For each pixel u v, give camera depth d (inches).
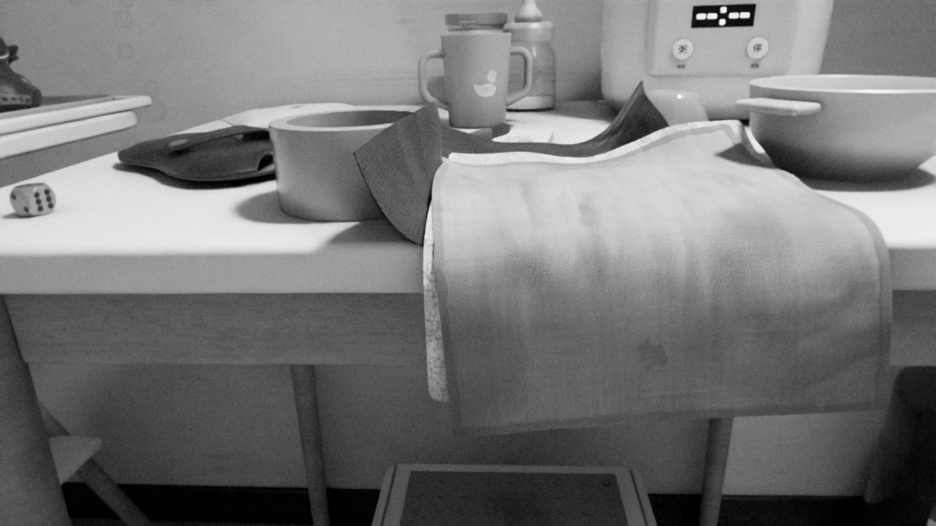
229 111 34.08
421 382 39.58
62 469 32.58
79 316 13.55
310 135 11.64
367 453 41.85
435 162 12.84
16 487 14.45
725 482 40.95
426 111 12.33
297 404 37.73
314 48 32.62
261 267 11.09
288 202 12.57
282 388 40.38
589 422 10.85
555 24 31.48
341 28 32.18
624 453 40.60
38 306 13.52
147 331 13.58
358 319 13.16
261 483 43.34
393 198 10.96
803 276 10.08
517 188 11.92
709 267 10.16
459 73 22.75
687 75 21.59
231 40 32.72
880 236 10.16
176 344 13.66
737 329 10.25
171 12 32.39
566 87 32.56
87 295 13.35
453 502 30.39
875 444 39.22
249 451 42.40
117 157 20.05
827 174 14.09
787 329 10.20
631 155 15.19
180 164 15.88
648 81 22.74
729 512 41.24
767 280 10.11
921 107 12.51
